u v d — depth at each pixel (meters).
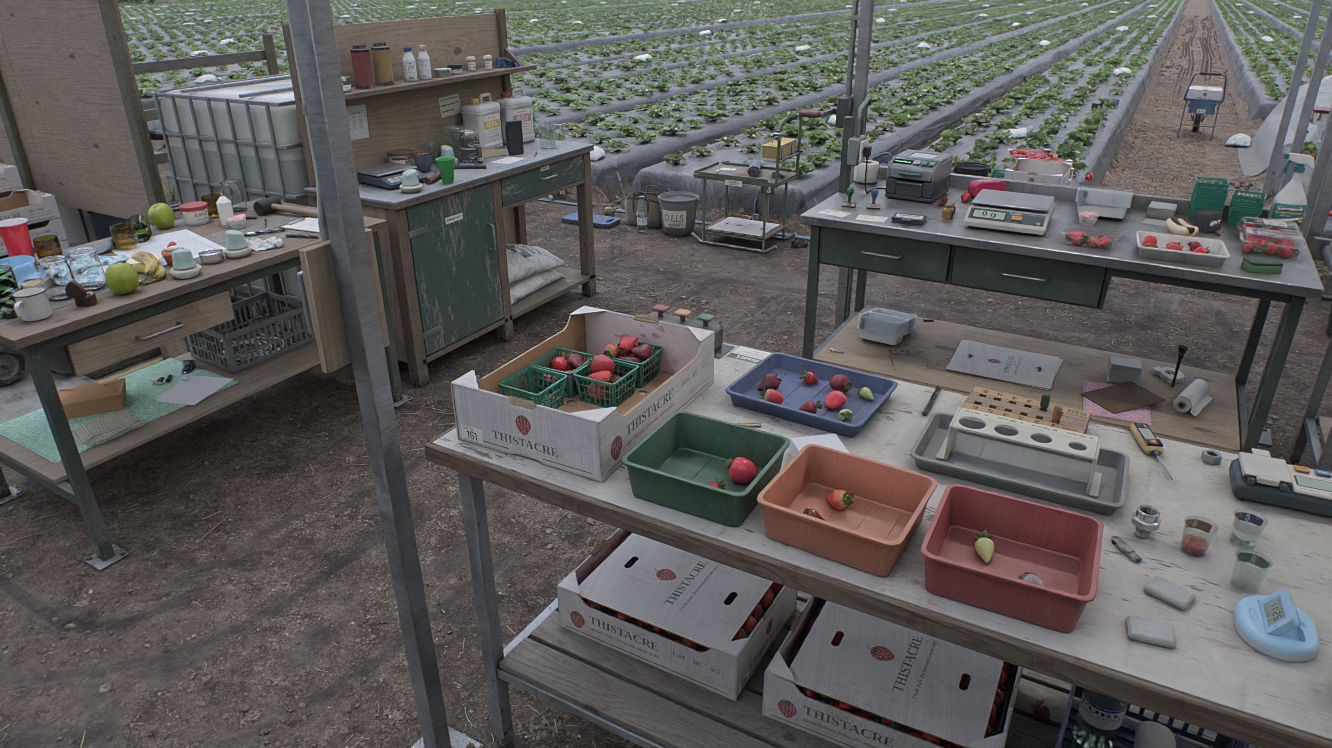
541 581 2.599
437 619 2.447
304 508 2.959
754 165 5.480
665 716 1.758
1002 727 1.714
